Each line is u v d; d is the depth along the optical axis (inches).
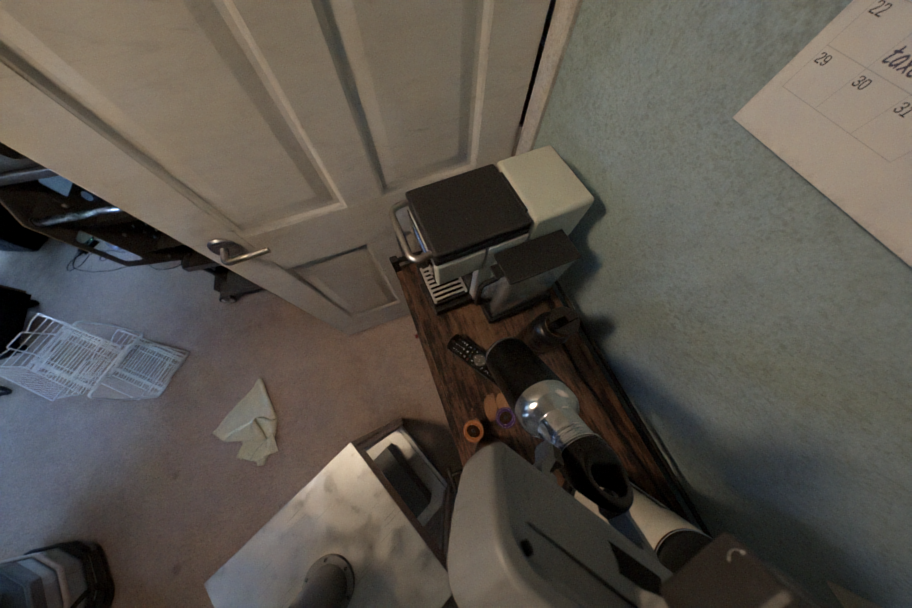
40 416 55.06
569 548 5.13
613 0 13.48
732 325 13.45
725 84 10.64
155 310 63.59
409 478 41.19
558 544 5.07
